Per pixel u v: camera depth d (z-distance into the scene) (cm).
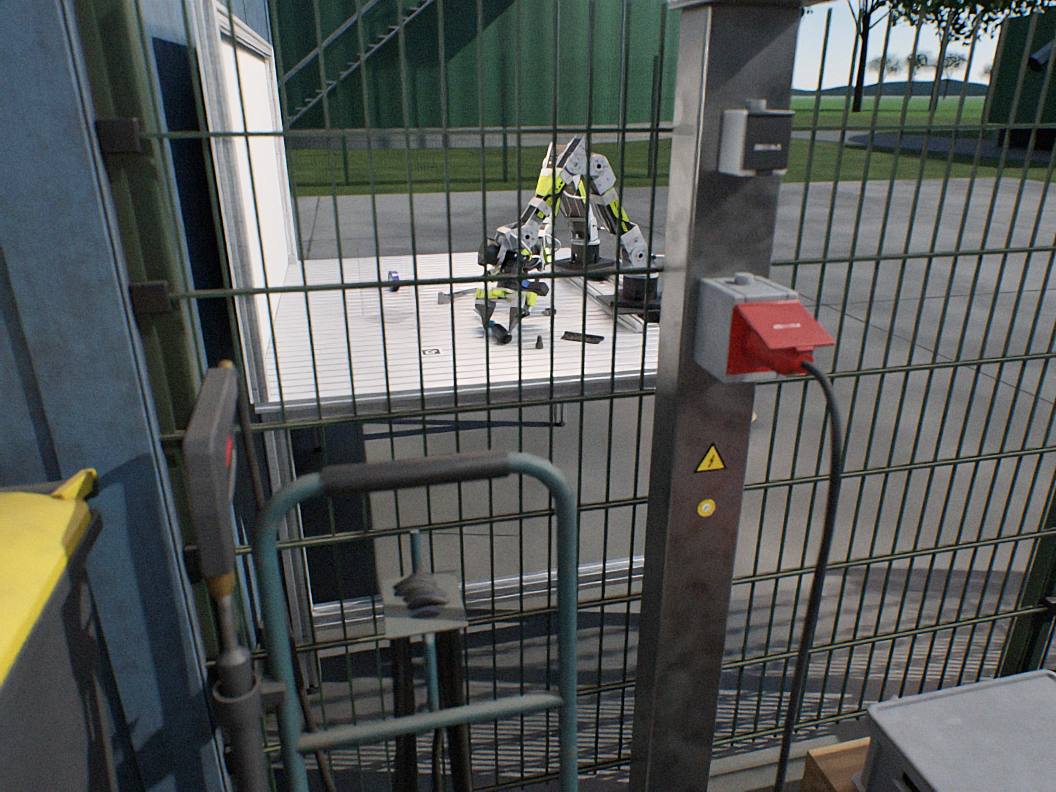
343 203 967.0
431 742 162.5
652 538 123.6
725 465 115.3
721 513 118.6
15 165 86.3
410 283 103.8
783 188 1124.6
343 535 116.9
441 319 200.4
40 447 99.0
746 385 111.0
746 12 91.2
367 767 156.4
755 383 111.3
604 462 286.2
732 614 202.5
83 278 92.3
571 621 90.8
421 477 80.4
